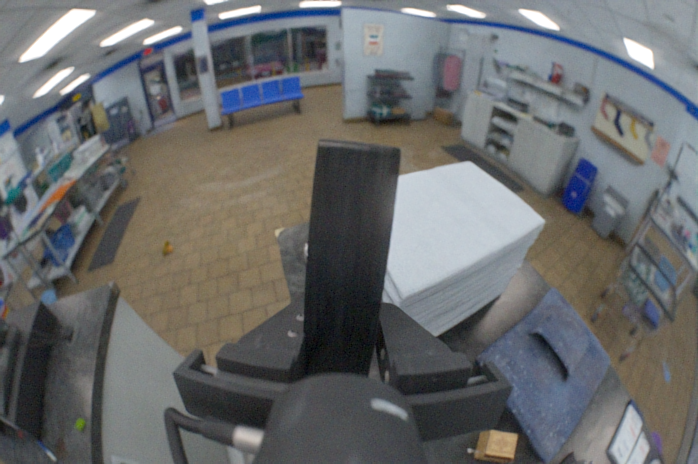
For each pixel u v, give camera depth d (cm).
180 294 169.5
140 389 46.1
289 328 12.5
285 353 9.3
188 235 224.7
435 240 33.5
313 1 502.7
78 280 158.2
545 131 246.3
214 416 7.3
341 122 473.2
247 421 7.4
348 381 6.8
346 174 10.9
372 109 449.0
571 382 29.1
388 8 631.7
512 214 38.2
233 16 504.0
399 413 6.1
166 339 137.2
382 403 6.1
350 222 11.2
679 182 160.3
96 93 417.5
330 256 11.5
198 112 676.4
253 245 215.7
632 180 169.2
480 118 354.5
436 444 29.7
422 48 422.3
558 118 248.6
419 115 491.7
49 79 130.9
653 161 129.3
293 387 6.9
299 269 59.3
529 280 54.5
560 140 228.6
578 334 33.4
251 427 6.4
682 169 146.1
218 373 8.0
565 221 242.1
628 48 150.4
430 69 459.1
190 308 160.8
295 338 11.6
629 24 89.6
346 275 11.6
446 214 37.8
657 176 127.3
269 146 389.4
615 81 150.9
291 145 387.6
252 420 7.4
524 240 36.0
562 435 22.0
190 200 274.7
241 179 308.1
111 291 48.4
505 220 36.9
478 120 360.2
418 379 8.5
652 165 132.2
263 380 8.3
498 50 323.0
